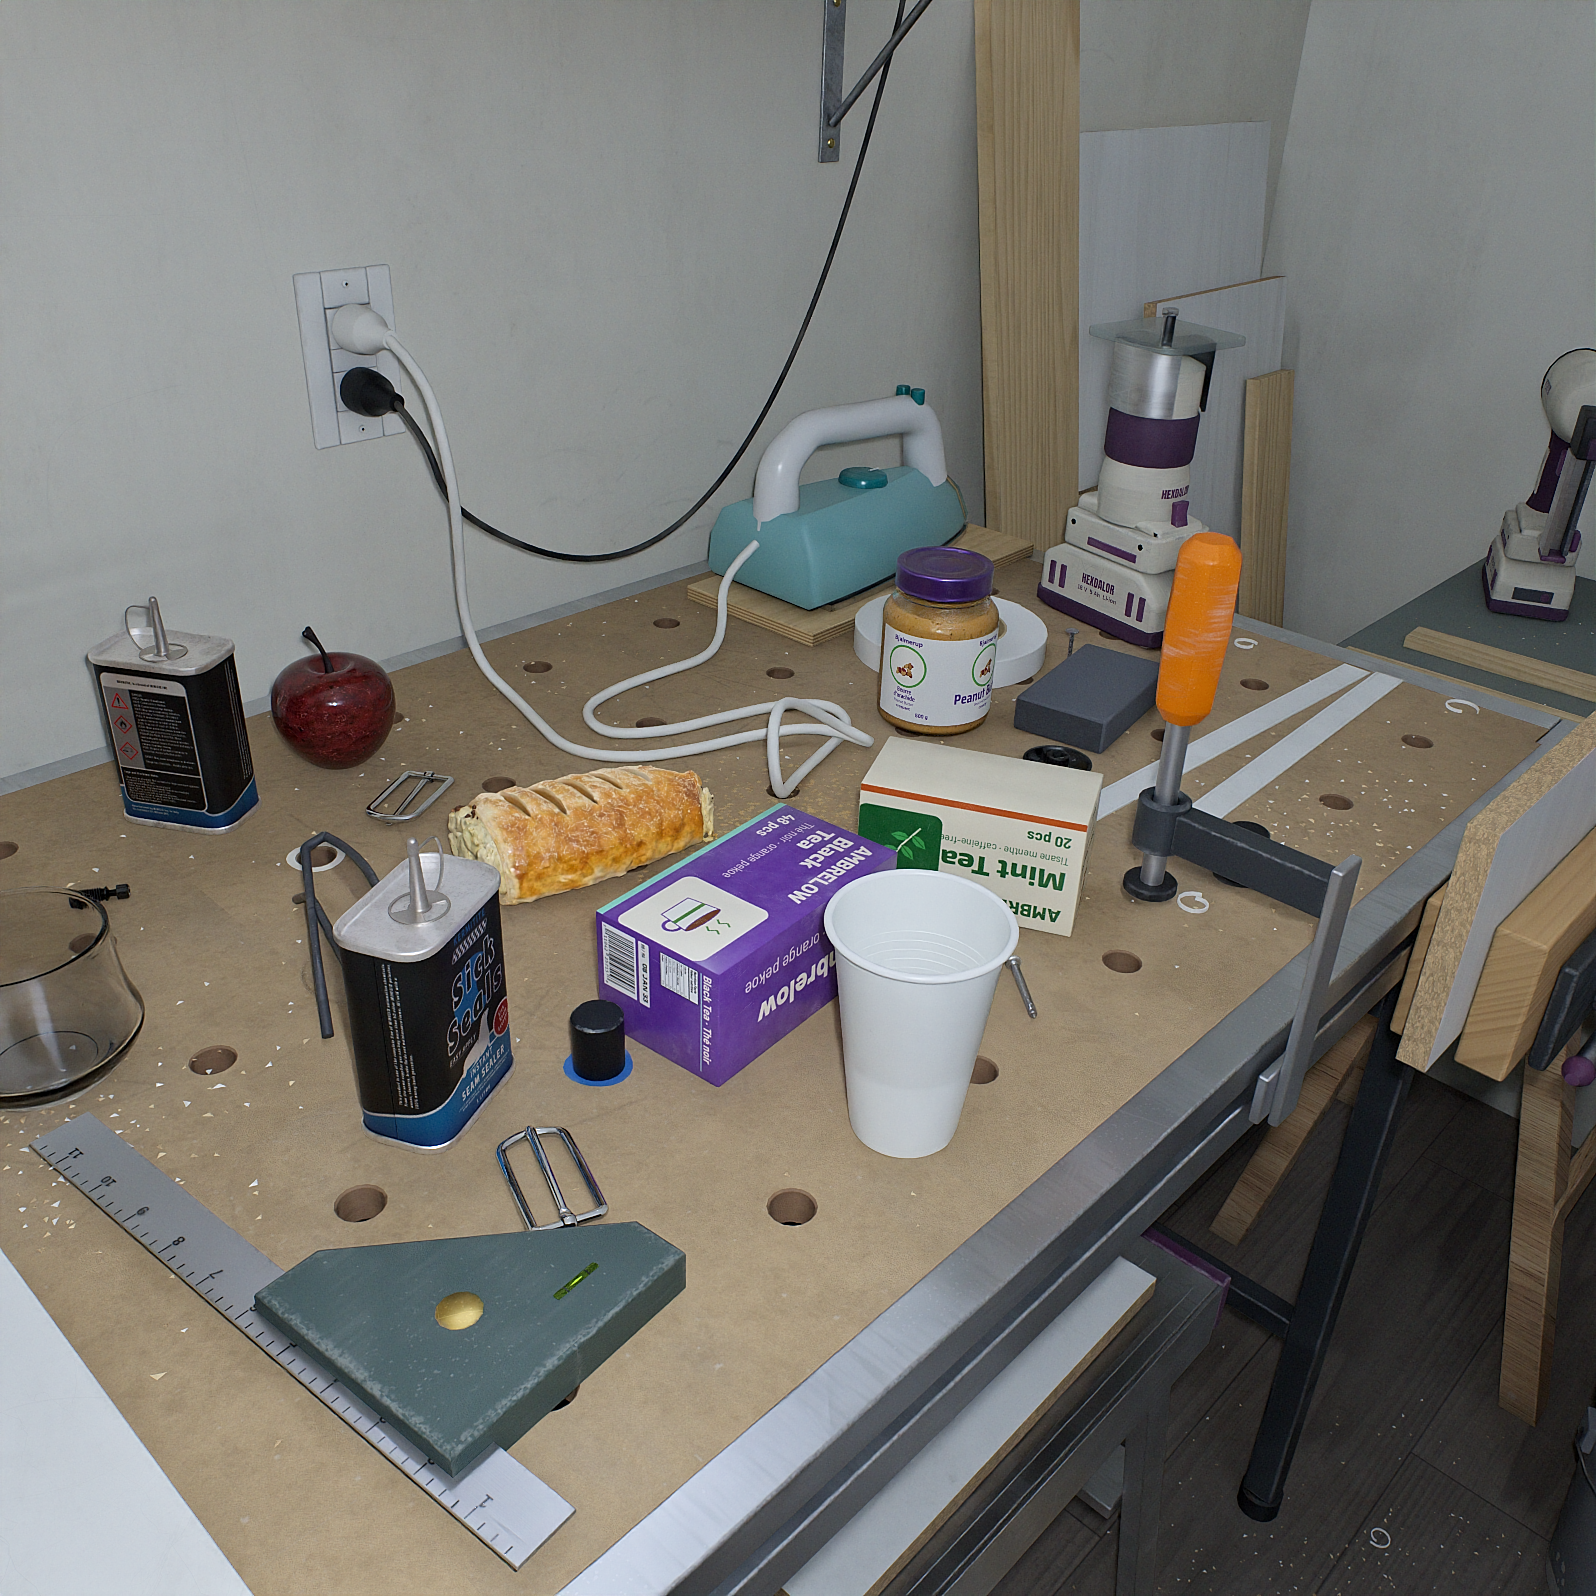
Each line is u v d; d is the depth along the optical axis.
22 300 0.818
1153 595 1.131
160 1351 0.537
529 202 1.034
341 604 1.042
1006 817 0.771
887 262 1.330
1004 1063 0.700
